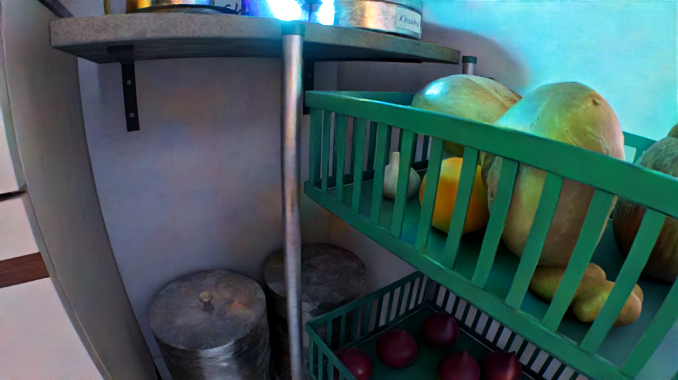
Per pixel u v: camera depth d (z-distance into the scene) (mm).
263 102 643
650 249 86
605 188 98
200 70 542
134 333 523
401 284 464
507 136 130
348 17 343
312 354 372
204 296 542
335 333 636
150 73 488
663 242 150
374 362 423
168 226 605
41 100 223
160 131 536
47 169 231
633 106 272
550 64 345
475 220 210
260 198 720
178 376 491
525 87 382
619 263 197
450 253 170
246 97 617
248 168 676
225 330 499
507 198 136
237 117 621
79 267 283
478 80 247
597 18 278
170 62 502
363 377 364
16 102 164
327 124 247
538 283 160
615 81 282
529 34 357
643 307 147
